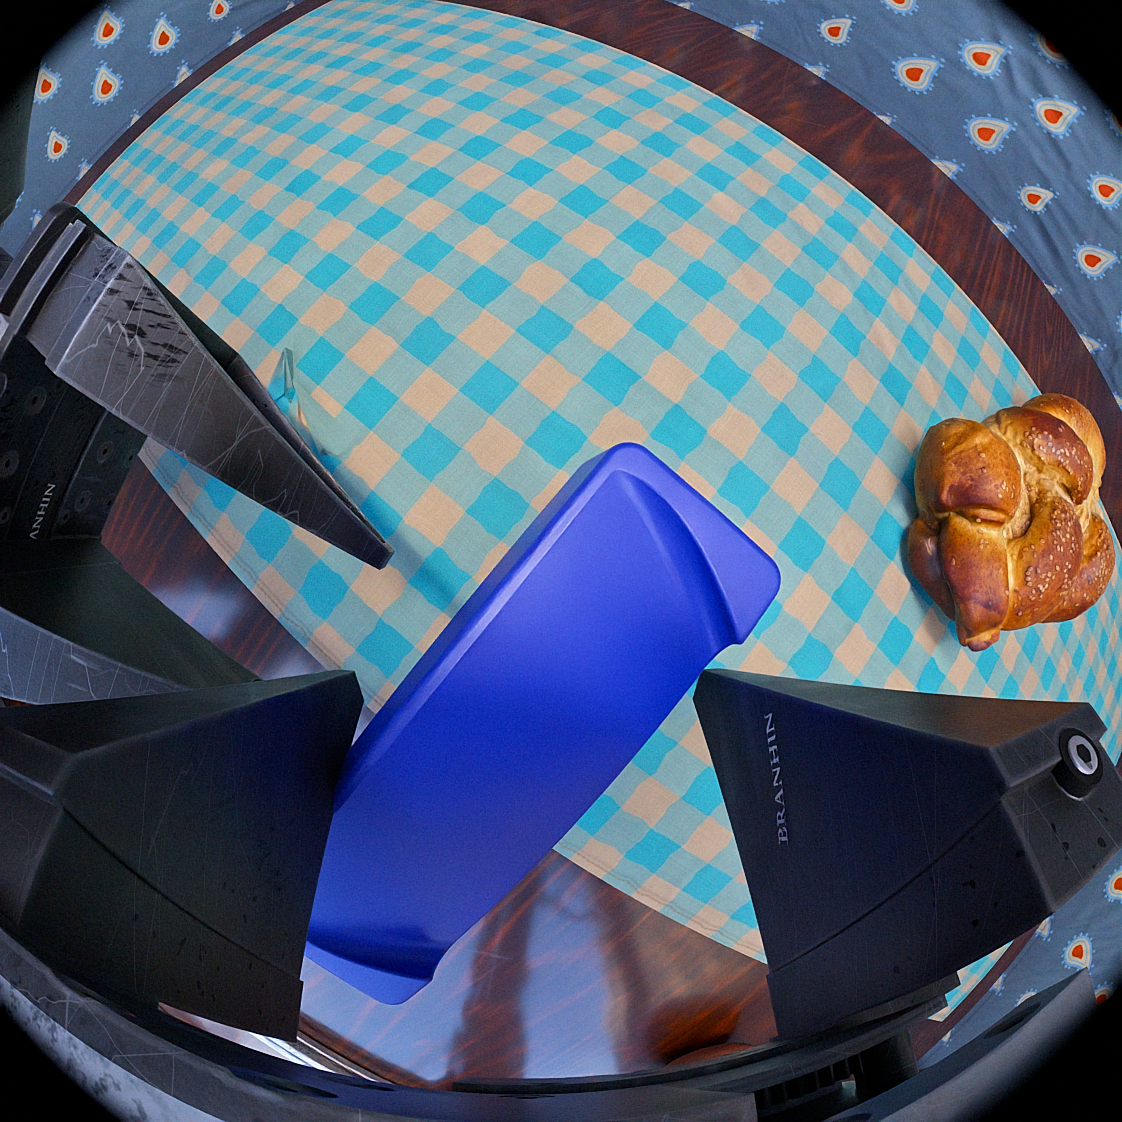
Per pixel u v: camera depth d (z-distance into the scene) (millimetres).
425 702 96
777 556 222
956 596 185
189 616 213
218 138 231
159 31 156
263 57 239
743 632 102
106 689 77
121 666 79
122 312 58
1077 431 181
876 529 224
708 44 249
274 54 239
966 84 152
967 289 239
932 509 200
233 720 60
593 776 108
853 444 226
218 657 116
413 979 90
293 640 214
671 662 110
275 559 215
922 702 56
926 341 233
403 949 98
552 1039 202
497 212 229
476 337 224
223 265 224
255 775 64
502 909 209
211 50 231
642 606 107
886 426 228
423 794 98
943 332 234
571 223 229
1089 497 180
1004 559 170
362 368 222
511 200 230
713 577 103
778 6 200
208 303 222
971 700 51
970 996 206
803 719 70
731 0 220
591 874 211
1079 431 180
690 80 243
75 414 81
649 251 230
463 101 235
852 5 155
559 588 101
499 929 208
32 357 56
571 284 227
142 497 215
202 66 240
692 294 229
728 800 96
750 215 234
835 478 225
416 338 223
